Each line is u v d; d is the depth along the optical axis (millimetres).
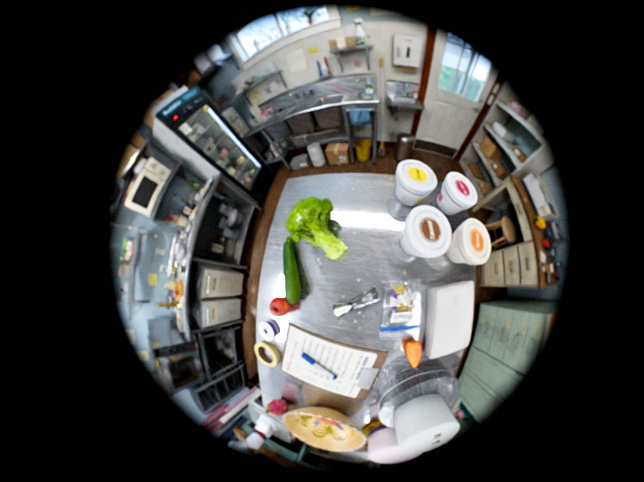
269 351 294
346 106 748
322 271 343
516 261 363
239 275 1241
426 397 103
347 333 281
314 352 273
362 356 247
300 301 330
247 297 1338
